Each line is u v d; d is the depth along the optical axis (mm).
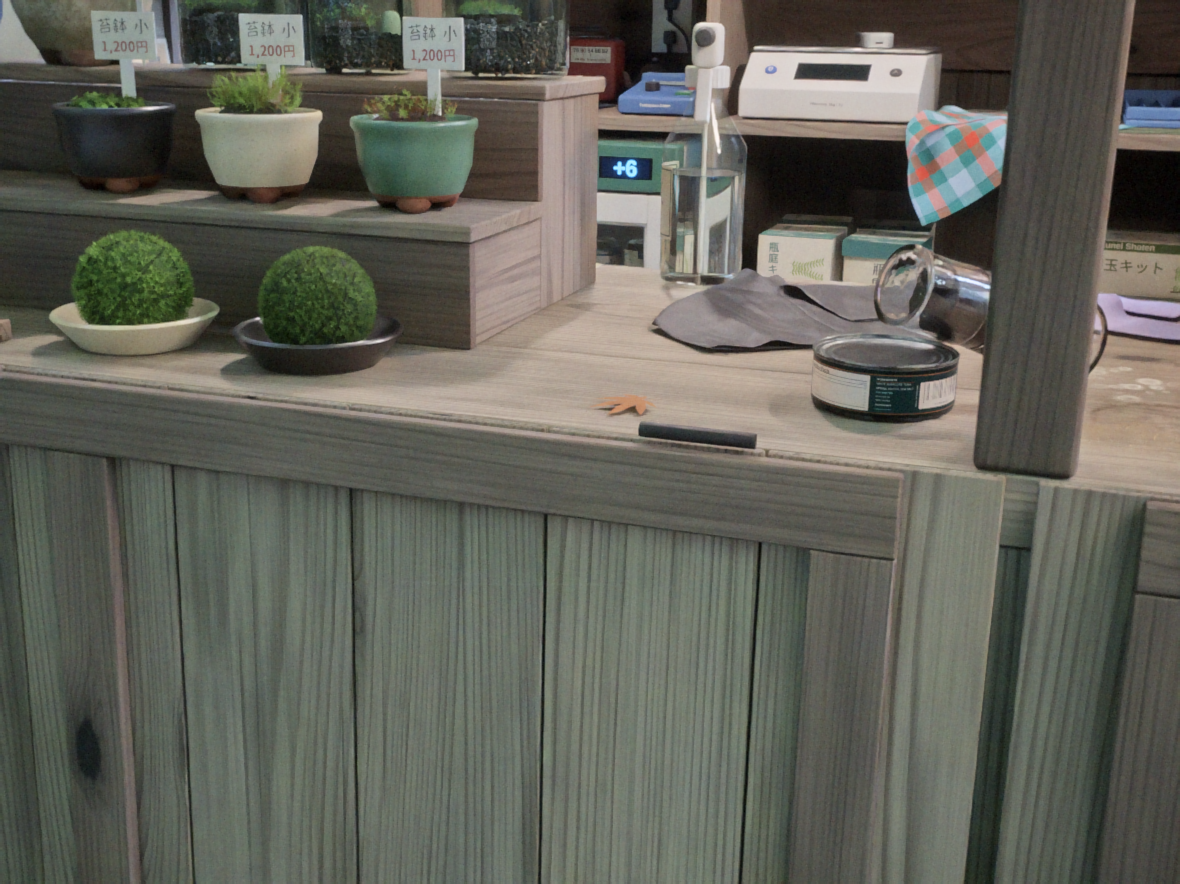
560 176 1090
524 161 1041
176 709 912
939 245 2624
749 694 779
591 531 785
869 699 742
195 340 954
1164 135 2020
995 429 706
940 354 828
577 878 843
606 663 802
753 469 733
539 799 842
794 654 762
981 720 754
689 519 751
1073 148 659
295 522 847
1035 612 714
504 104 1034
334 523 838
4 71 1179
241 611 876
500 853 856
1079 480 704
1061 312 681
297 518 846
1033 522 714
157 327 909
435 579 825
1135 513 686
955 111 2245
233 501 858
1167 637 685
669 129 2242
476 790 851
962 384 885
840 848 769
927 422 801
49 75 1166
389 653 848
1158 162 2465
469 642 827
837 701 749
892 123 2191
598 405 818
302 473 824
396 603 837
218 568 874
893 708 751
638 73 2720
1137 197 2491
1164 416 819
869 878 771
